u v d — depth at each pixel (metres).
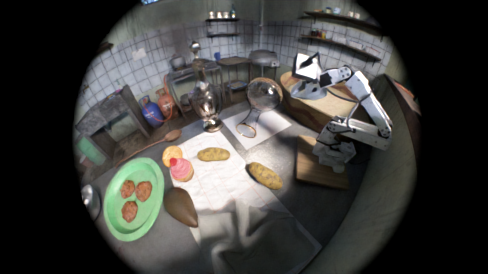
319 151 0.302
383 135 0.138
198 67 0.269
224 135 0.411
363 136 0.173
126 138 1.588
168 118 1.750
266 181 0.266
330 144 0.256
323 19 1.044
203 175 0.306
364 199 0.193
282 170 0.316
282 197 0.265
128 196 0.235
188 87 1.984
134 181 0.274
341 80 0.175
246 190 0.279
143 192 0.241
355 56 1.025
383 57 0.706
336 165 0.283
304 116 0.414
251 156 0.350
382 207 0.115
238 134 0.411
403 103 0.146
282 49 1.937
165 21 1.019
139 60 1.149
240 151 0.363
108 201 0.197
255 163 0.300
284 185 0.286
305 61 0.171
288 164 0.328
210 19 1.270
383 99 0.557
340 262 0.100
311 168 0.299
